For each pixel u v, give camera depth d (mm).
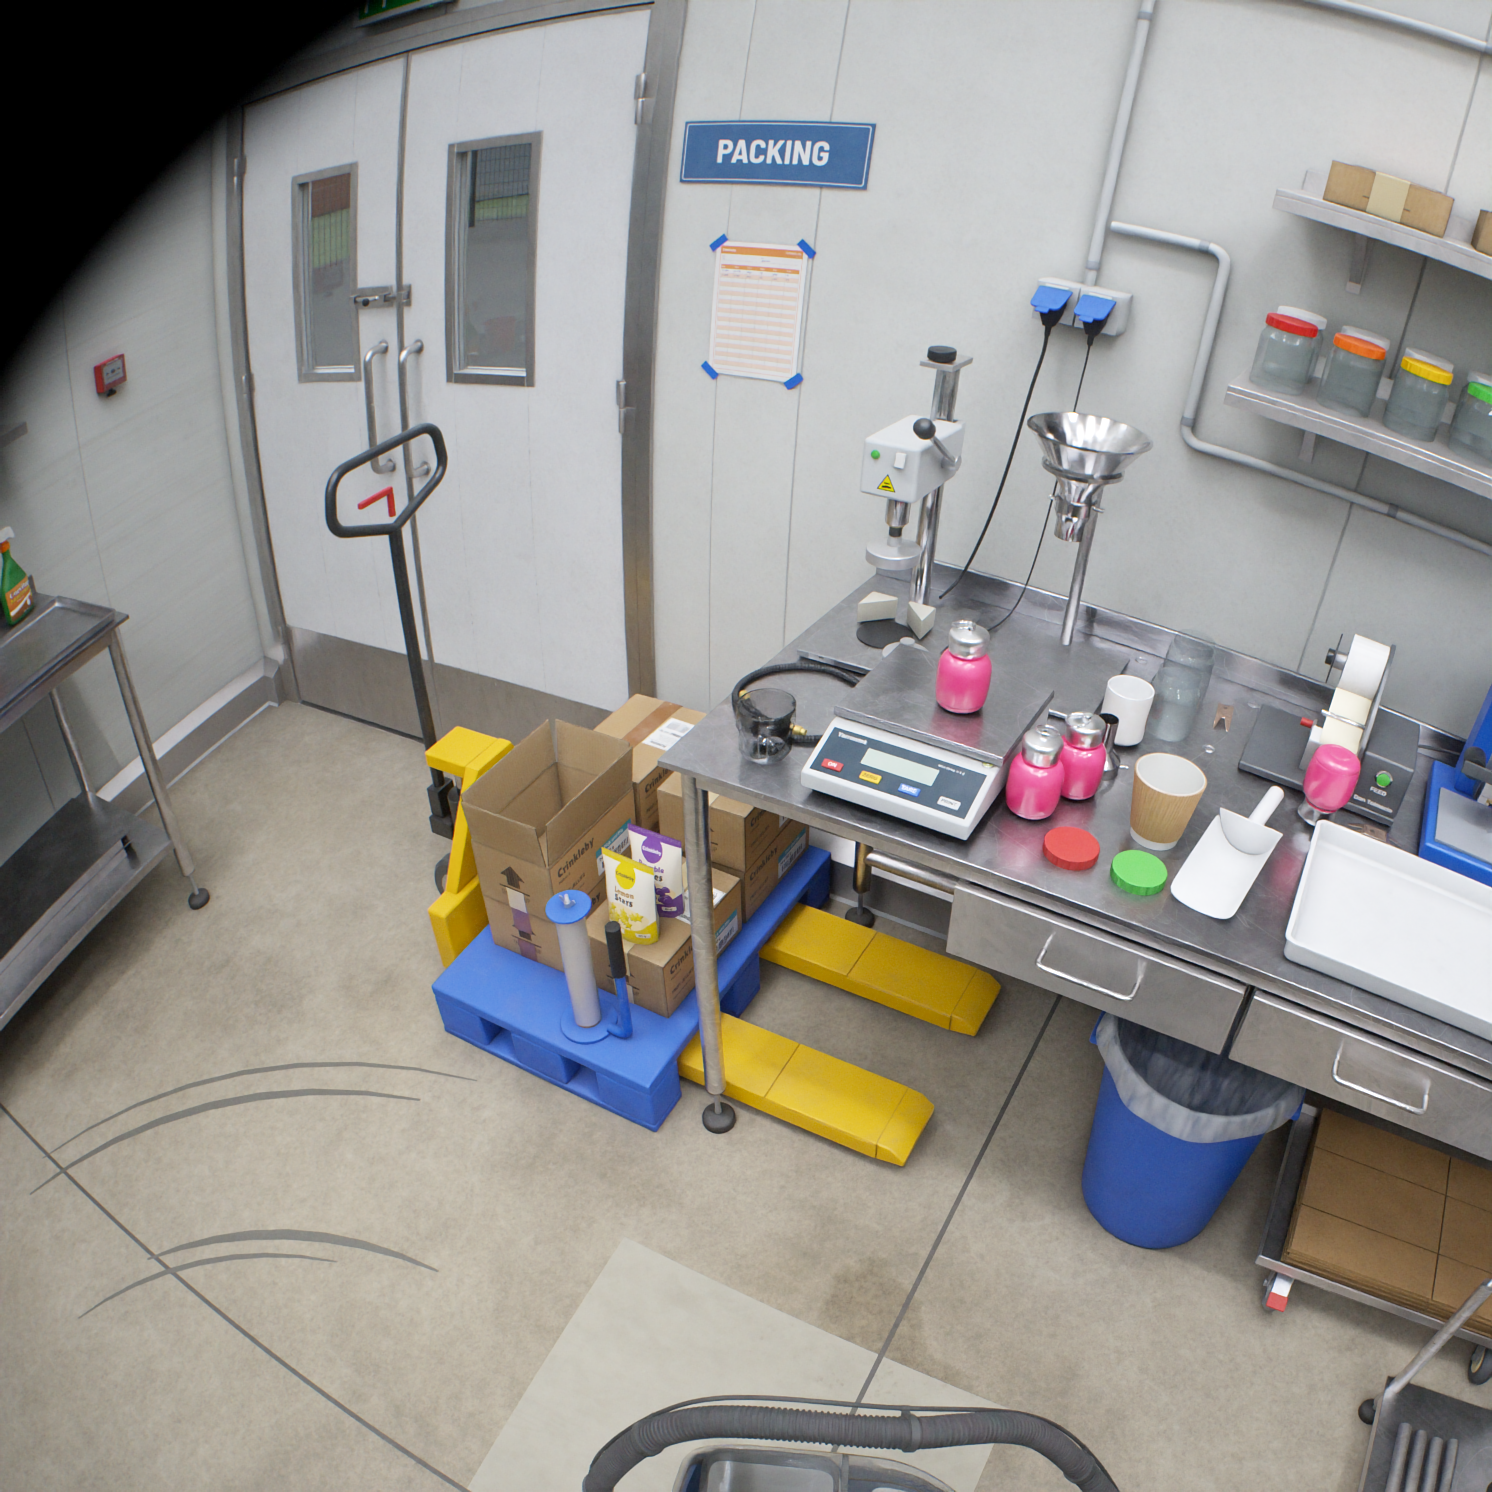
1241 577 1902
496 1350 1849
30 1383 1489
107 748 2389
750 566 2215
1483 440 1534
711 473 2074
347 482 2331
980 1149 2335
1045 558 2005
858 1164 2261
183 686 2619
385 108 1484
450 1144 2109
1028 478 1896
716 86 1420
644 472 2099
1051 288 1551
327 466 2306
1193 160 1367
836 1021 2496
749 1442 1842
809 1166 2238
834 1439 960
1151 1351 2091
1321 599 1880
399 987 2344
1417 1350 2172
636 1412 1834
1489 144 1177
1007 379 1763
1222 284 1500
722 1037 2305
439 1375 1789
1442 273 1375
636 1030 2196
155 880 2420
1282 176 1343
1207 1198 2103
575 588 2391
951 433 1625
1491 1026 1443
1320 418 1402
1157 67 1253
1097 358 1686
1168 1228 2169
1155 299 1575
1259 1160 2432
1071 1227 2246
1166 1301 2168
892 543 1721
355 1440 1664
